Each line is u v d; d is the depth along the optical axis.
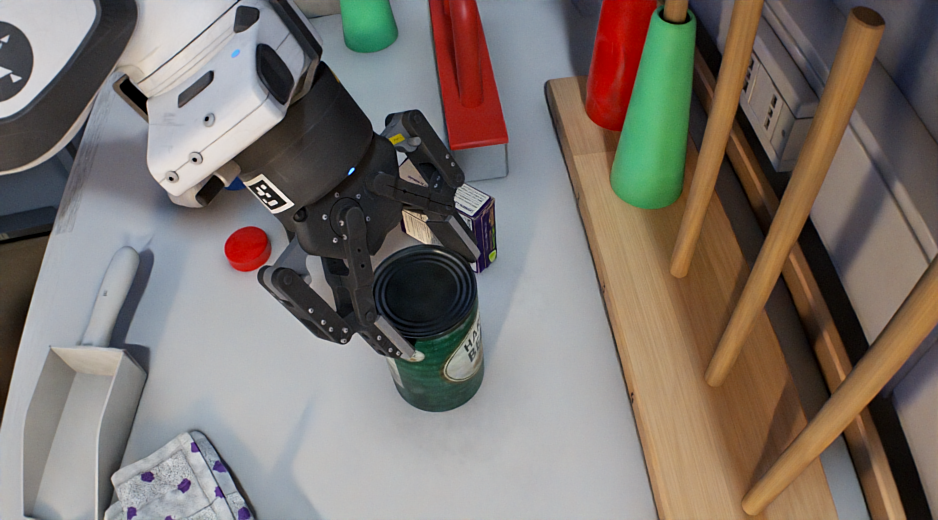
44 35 0.242
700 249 0.537
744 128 0.764
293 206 0.352
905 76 0.444
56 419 0.520
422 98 0.713
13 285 1.756
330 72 0.349
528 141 0.662
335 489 0.478
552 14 0.783
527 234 0.595
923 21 0.406
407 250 0.457
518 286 0.565
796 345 0.506
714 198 0.566
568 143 0.620
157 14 0.281
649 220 0.559
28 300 1.719
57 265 0.630
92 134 0.743
